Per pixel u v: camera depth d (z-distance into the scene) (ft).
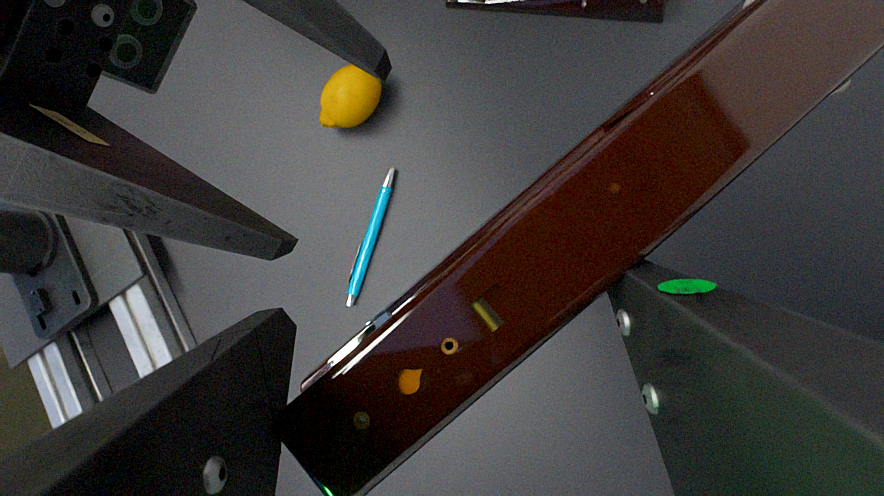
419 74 1.515
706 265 1.284
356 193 1.537
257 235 0.409
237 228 0.398
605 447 1.311
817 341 0.191
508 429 1.375
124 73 0.607
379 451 0.336
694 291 0.269
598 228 0.336
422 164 1.491
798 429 0.164
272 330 0.372
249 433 0.316
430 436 0.338
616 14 1.360
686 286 0.280
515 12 1.451
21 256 1.488
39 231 1.534
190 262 1.665
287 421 0.342
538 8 1.411
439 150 1.482
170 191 0.379
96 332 1.738
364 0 1.578
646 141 0.341
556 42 1.420
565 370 1.350
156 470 0.228
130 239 1.563
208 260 1.649
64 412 1.600
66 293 1.549
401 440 0.335
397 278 1.485
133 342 1.538
